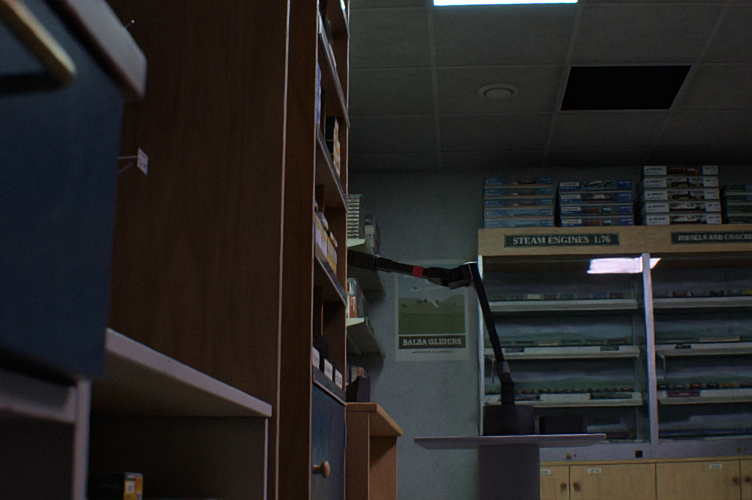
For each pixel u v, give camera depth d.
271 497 1.389
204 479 1.371
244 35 1.564
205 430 1.387
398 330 5.814
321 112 2.254
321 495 1.851
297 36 1.907
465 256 5.884
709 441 5.115
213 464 1.375
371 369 5.775
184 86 1.552
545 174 5.959
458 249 5.898
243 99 1.537
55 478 0.497
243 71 1.549
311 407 1.750
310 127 1.859
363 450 2.278
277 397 1.423
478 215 5.936
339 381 2.205
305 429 1.727
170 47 1.571
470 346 5.755
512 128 5.345
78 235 0.471
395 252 5.928
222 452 1.378
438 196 5.986
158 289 1.477
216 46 1.563
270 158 1.510
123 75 0.529
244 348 1.444
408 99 4.960
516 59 4.483
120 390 1.040
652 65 4.506
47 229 0.433
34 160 0.420
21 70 0.406
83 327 0.474
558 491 5.106
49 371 0.461
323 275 2.054
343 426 2.232
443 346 5.768
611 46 4.324
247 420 1.386
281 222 1.486
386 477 3.293
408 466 5.623
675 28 4.129
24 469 0.499
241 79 1.546
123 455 1.389
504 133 5.422
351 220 4.784
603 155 5.756
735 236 5.338
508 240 5.450
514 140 5.529
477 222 5.927
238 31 1.566
